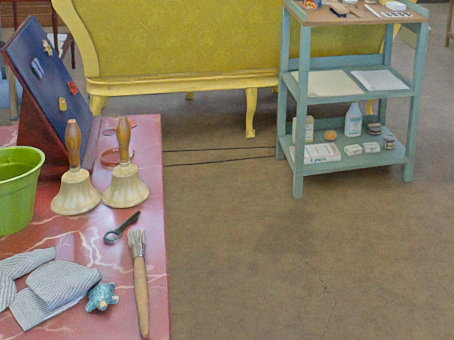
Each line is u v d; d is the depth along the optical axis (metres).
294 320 1.716
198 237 2.075
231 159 2.656
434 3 6.509
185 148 2.732
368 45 3.011
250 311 1.740
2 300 0.722
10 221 0.853
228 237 2.086
